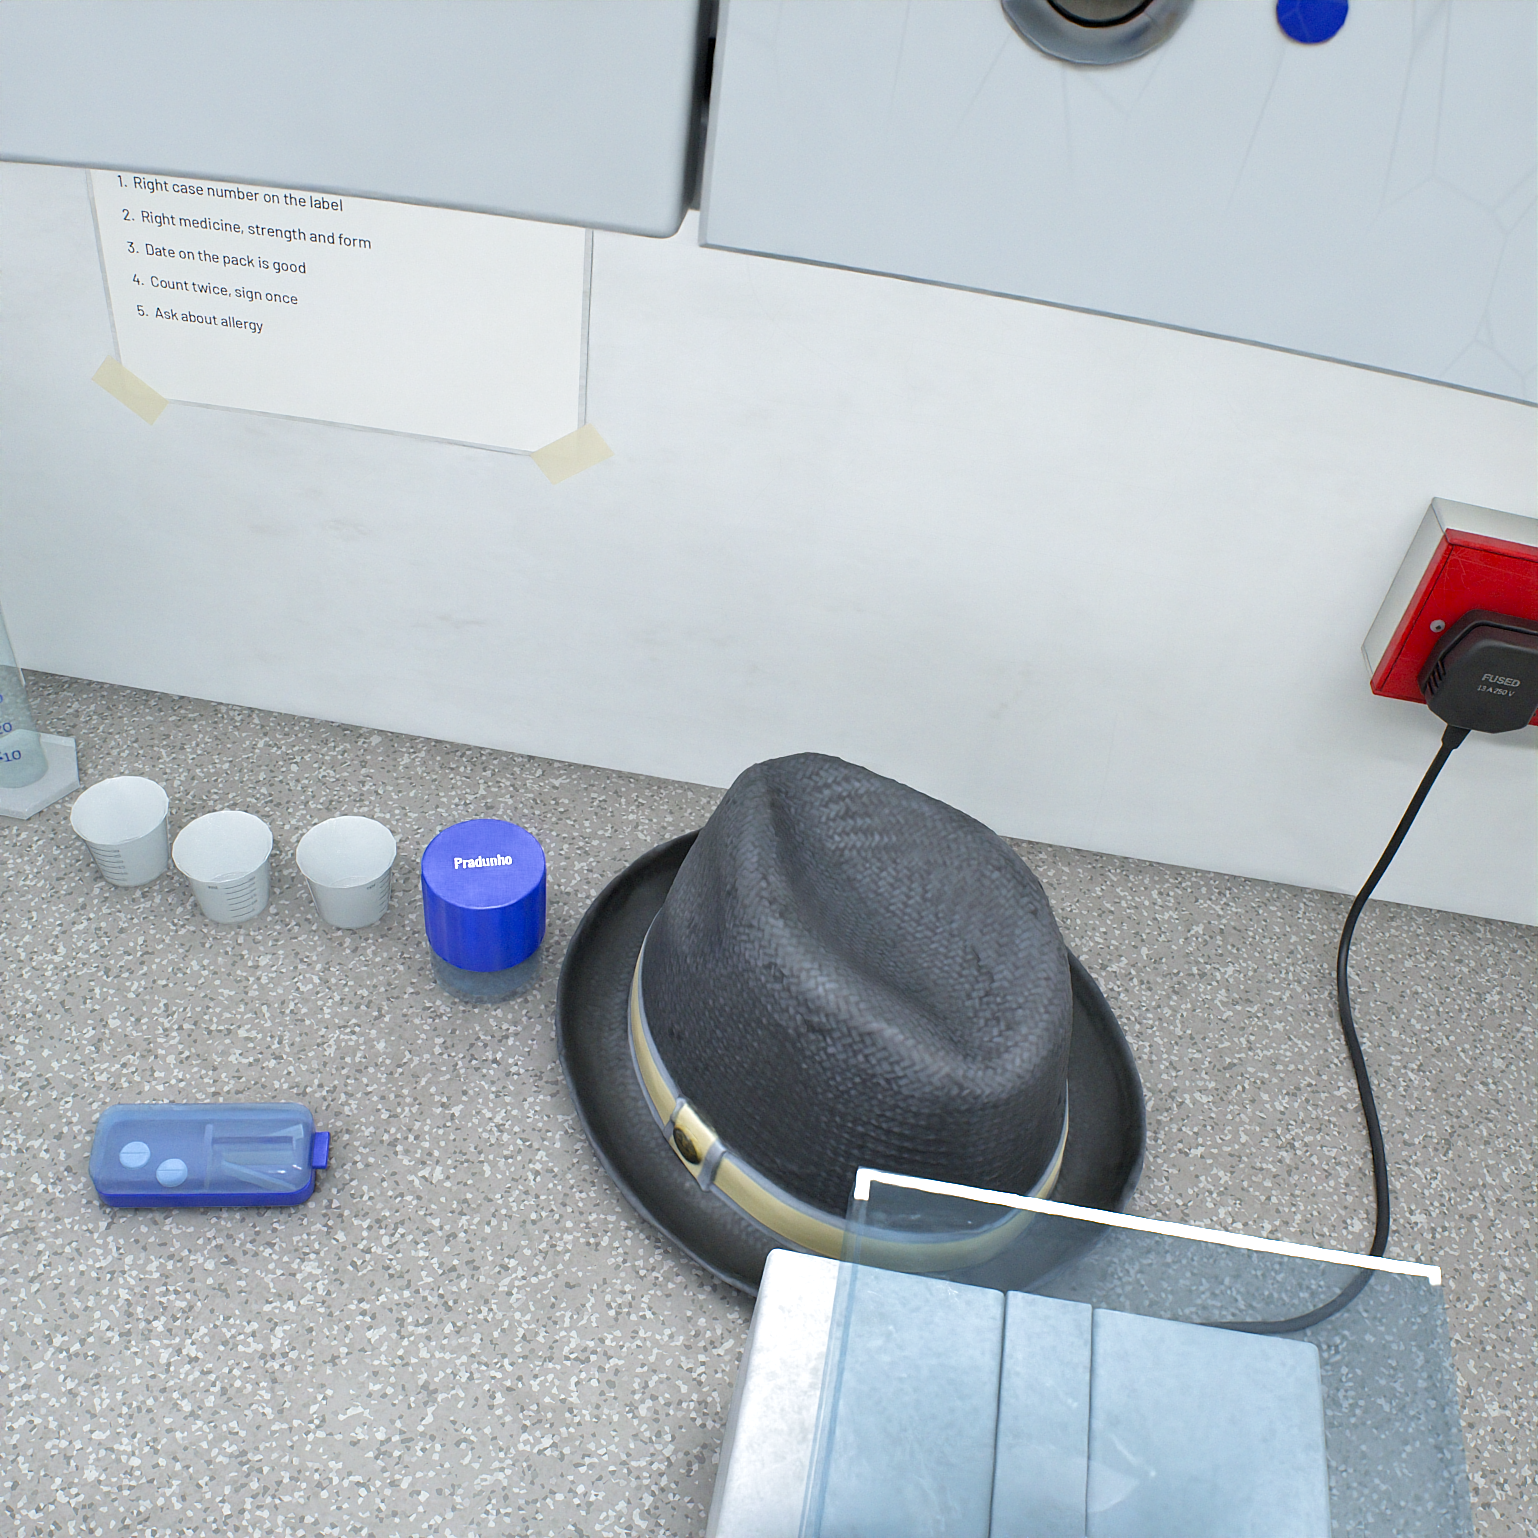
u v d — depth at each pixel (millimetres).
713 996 546
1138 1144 594
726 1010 540
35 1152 549
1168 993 682
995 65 194
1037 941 540
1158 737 691
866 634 670
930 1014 522
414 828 702
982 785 727
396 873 680
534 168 212
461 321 581
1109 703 681
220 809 695
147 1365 494
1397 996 697
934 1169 519
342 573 683
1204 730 685
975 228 211
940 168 205
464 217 549
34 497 671
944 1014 529
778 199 211
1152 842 740
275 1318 515
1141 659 660
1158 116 195
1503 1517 506
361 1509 469
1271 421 569
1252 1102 641
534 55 200
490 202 217
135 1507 457
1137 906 722
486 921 589
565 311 573
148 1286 516
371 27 199
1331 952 714
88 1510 454
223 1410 487
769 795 585
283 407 619
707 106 229
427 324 584
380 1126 580
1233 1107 637
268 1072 591
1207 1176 609
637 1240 558
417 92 206
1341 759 686
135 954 626
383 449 631
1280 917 728
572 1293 538
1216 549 614
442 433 620
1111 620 647
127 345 605
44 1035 589
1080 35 187
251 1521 460
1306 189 199
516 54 200
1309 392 558
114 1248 525
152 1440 475
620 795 735
